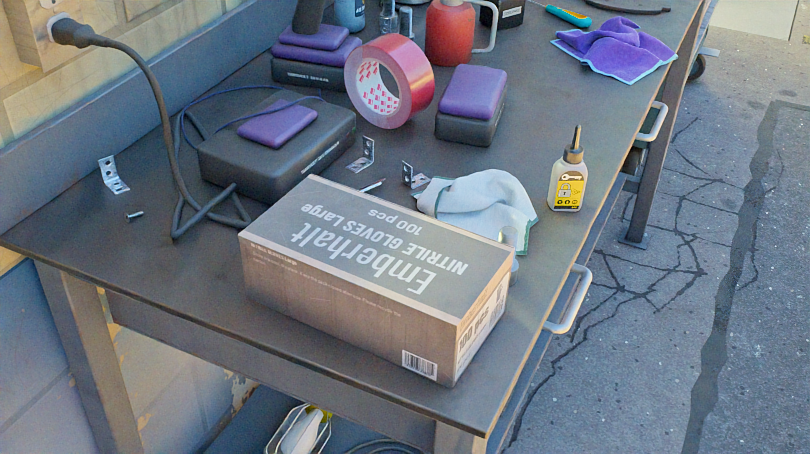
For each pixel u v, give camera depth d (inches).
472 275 29.16
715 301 84.25
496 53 50.98
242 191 37.78
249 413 60.41
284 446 55.55
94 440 47.20
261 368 37.62
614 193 84.19
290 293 30.98
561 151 42.11
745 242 92.16
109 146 39.94
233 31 46.59
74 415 44.85
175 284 33.27
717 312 82.89
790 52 132.04
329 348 30.68
